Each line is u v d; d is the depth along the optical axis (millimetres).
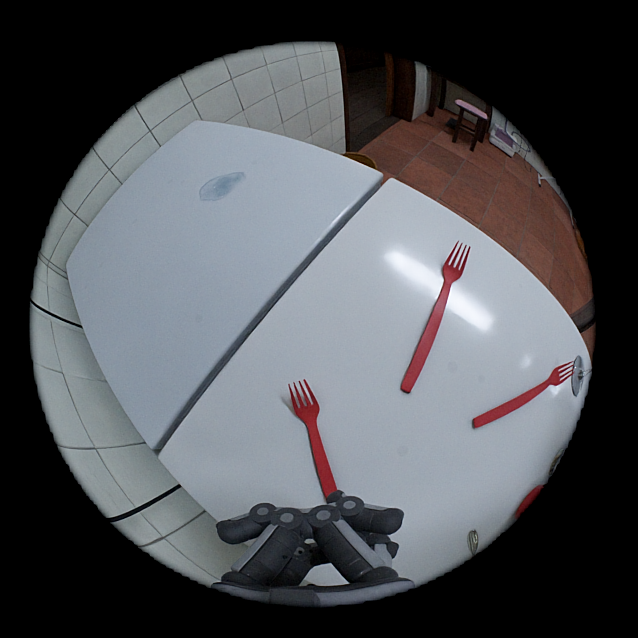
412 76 1040
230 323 315
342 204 344
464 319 279
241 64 425
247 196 372
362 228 329
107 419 295
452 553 190
